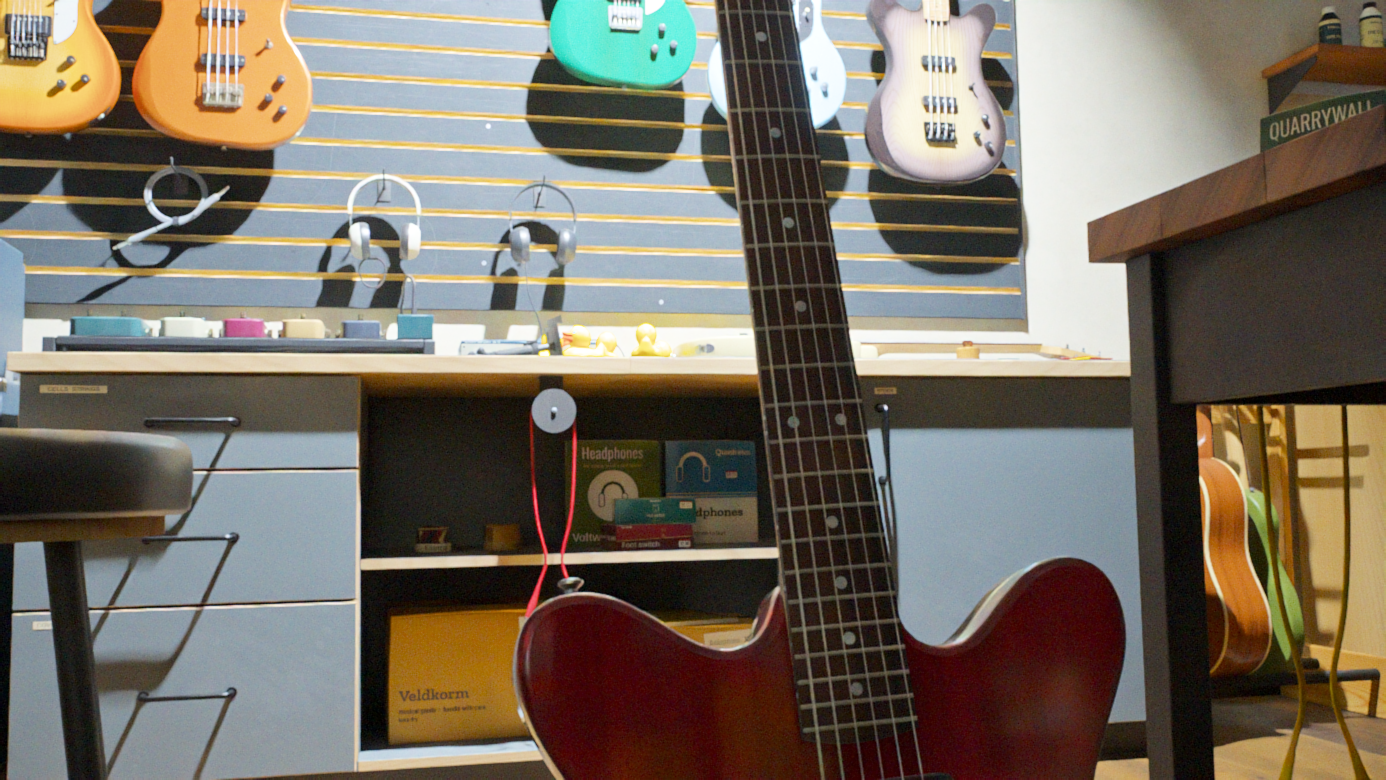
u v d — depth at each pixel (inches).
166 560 84.94
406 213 113.76
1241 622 109.00
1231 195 32.99
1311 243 31.78
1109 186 130.42
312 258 111.02
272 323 110.50
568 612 23.45
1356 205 30.29
